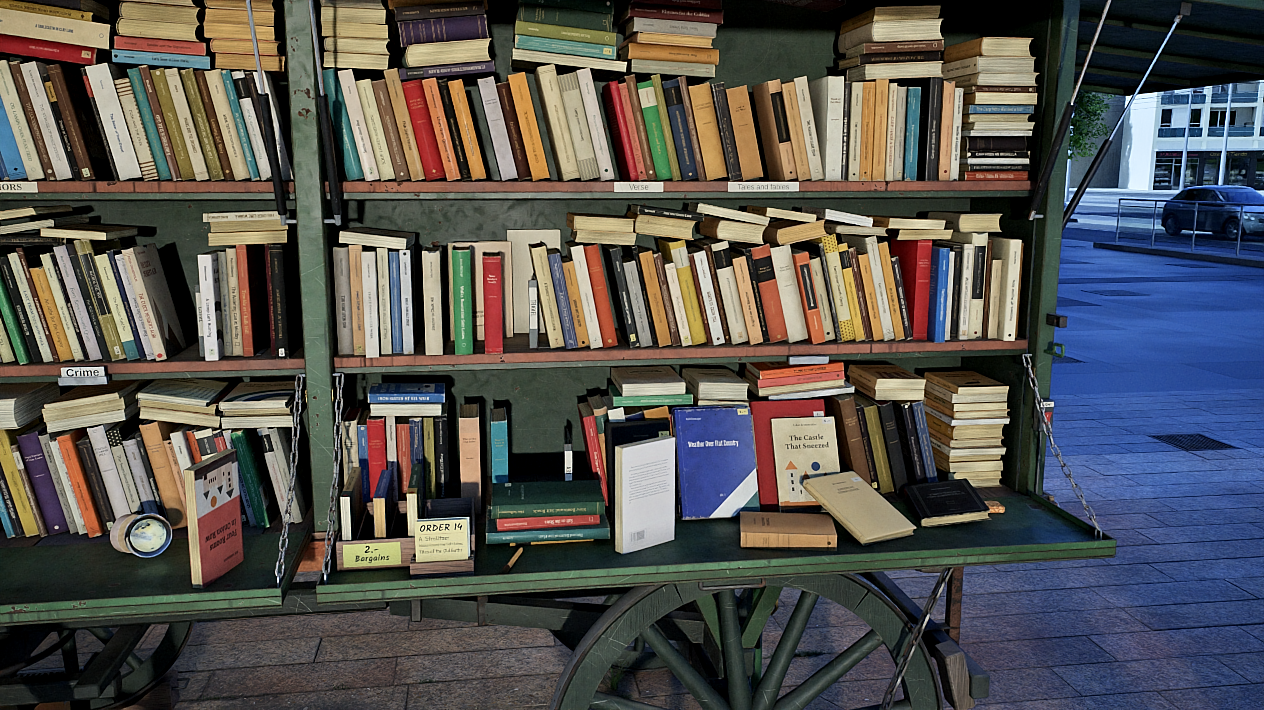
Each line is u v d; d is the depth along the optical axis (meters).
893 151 2.143
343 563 1.827
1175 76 3.308
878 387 2.241
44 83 1.890
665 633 2.648
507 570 1.815
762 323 2.175
